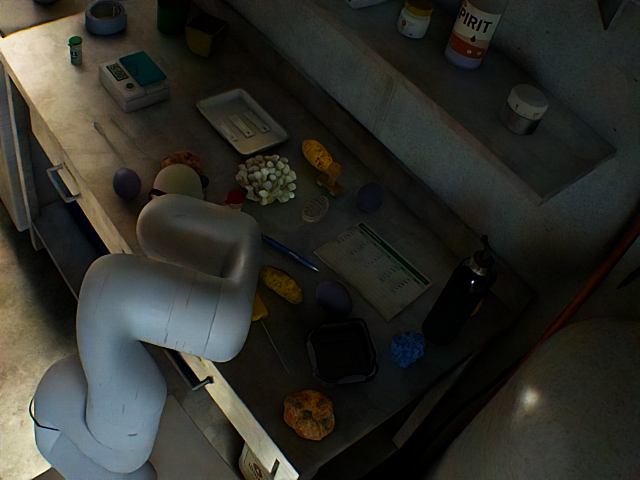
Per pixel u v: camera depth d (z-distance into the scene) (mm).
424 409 1706
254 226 755
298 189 1482
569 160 997
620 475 778
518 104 973
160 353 1931
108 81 1540
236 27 1764
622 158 1048
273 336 1232
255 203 1431
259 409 1133
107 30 1700
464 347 1301
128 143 1469
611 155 1042
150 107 1558
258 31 1706
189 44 1693
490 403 1035
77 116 1493
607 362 894
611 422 827
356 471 1819
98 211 1368
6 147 1966
